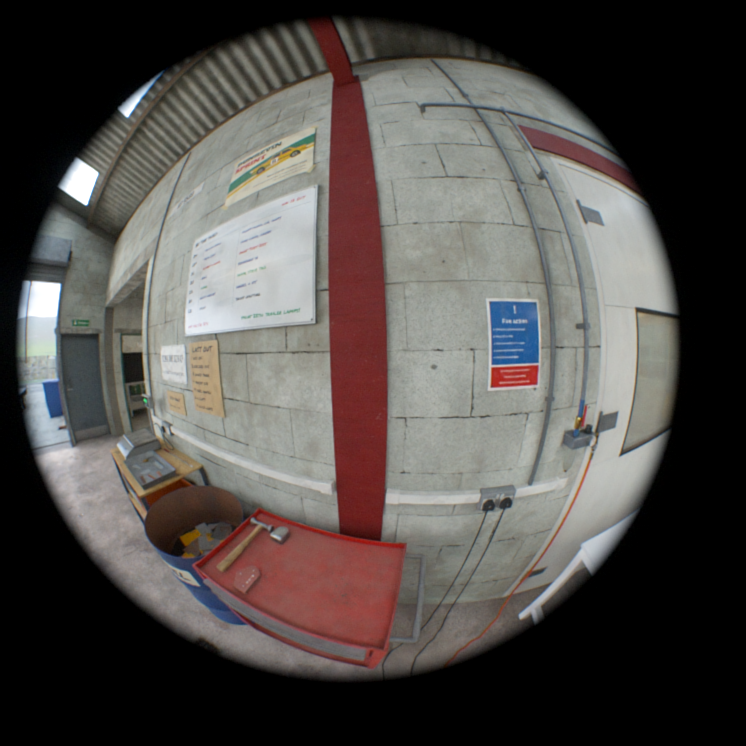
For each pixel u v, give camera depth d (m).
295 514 0.813
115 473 1.321
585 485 0.391
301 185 0.751
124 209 1.649
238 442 0.892
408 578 0.645
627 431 0.312
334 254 0.704
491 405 0.568
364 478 0.695
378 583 0.403
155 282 1.179
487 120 0.460
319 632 0.208
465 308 0.590
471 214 0.559
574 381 0.458
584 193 0.350
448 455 0.611
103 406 2.153
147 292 1.239
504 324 0.546
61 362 1.275
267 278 0.784
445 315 0.610
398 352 0.659
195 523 0.798
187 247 1.017
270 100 0.849
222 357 0.895
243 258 0.827
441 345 0.618
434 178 0.586
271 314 0.780
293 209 0.745
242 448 0.886
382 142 0.633
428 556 0.620
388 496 0.642
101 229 1.724
